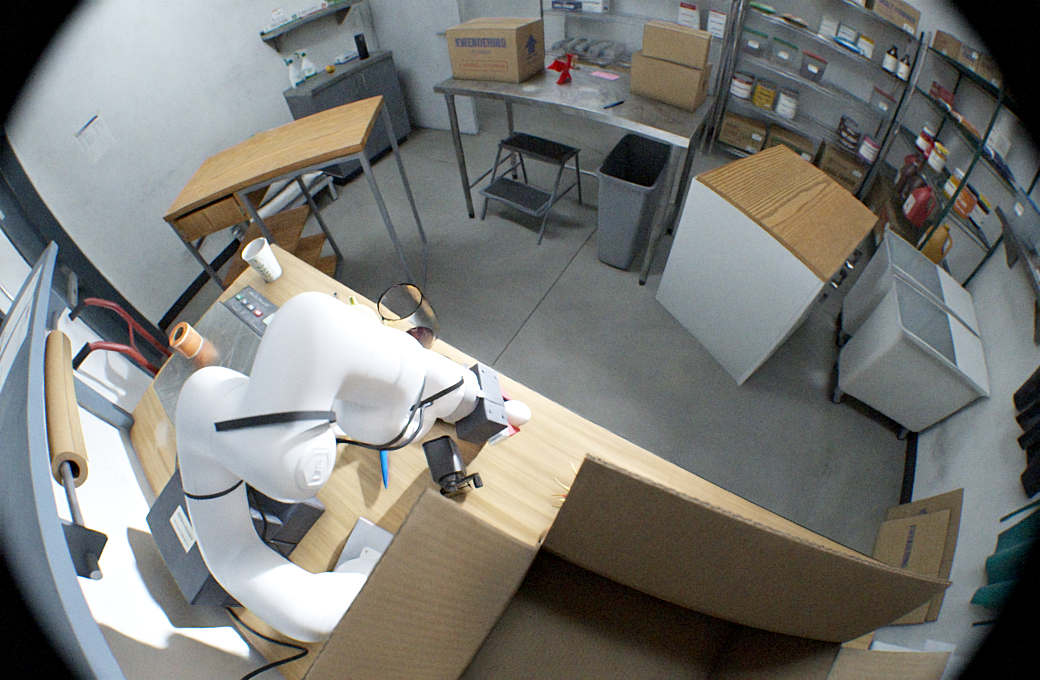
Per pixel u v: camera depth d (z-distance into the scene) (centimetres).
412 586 20.8
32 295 22.7
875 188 198.9
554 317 188.4
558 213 230.4
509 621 47.5
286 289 87.4
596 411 161.1
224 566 26.7
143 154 138.2
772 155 134.7
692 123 122.8
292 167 114.4
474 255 214.8
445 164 271.8
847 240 104.5
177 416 24.0
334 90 207.7
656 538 22.1
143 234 164.3
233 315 76.1
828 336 170.9
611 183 156.9
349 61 222.2
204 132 171.6
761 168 127.9
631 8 225.9
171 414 62.4
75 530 15.0
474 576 24.7
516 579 28.2
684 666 40.3
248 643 43.4
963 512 64.4
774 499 131.2
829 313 179.0
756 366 144.8
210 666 29.6
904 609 13.7
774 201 115.6
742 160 130.8
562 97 136.4
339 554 54.0
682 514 19.7
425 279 205.1
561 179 250.6
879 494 120.4
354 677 17.1
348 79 211.3
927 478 100.3
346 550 53.0
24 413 11.8
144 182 148.6
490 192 211.0
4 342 18.9
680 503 19.3
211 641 35.6
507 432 53.5
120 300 150.8
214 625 40.3
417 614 21.0
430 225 232.4
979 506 55.6
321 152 113.6
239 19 139.2
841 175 203.9
